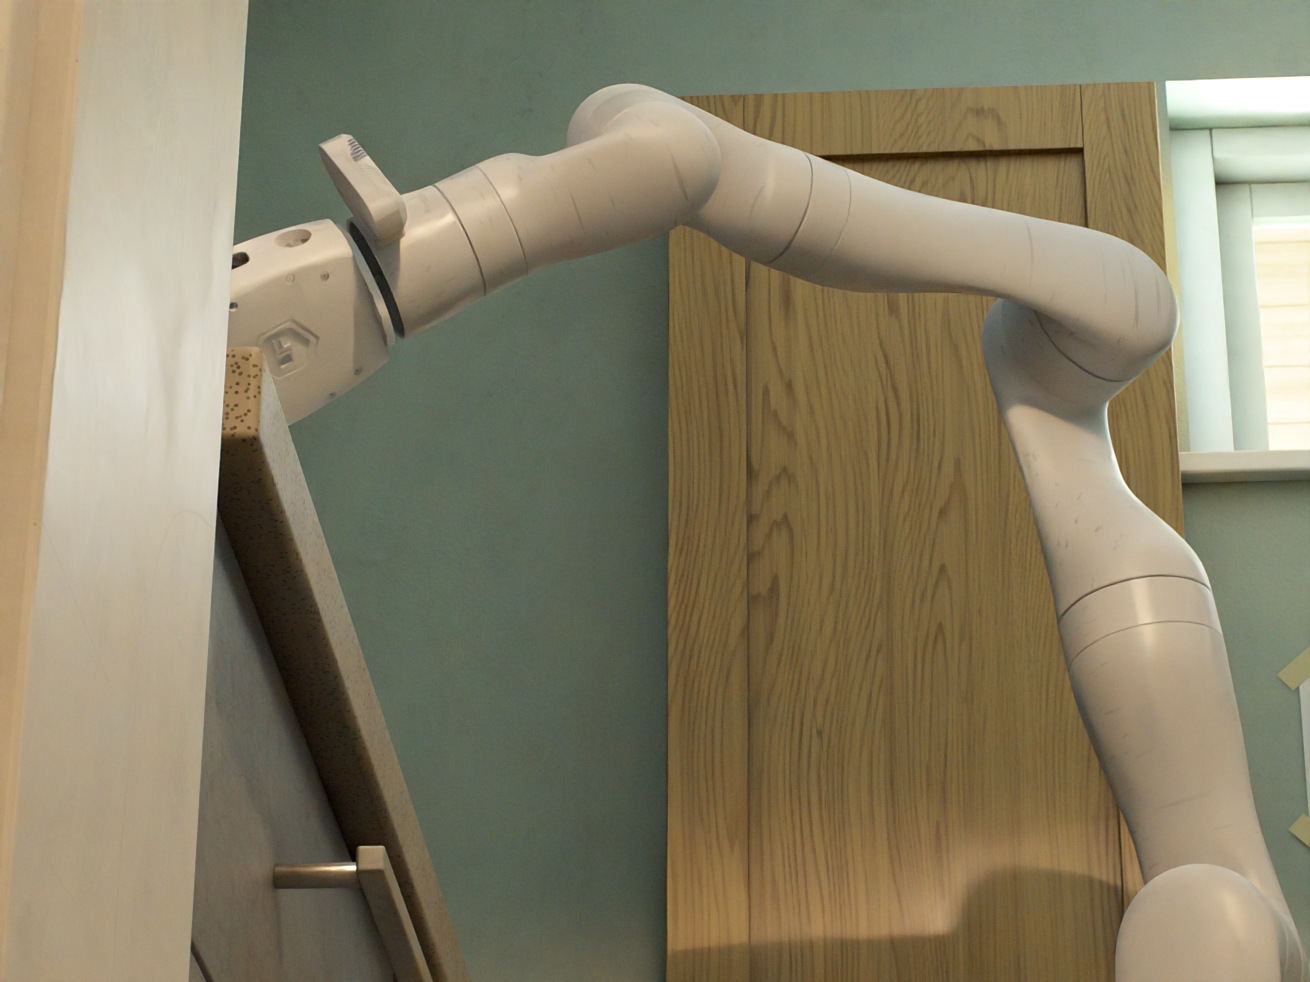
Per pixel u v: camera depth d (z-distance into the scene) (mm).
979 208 2290
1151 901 2114
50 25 550
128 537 573
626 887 2955
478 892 2962
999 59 3267
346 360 2162
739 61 3285
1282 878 2920
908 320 3003
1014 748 2836
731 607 2895
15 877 494
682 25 3305
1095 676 2208
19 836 497
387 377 3171
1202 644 2205
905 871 2799
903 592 2899
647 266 3201
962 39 3279
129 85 583
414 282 2144
